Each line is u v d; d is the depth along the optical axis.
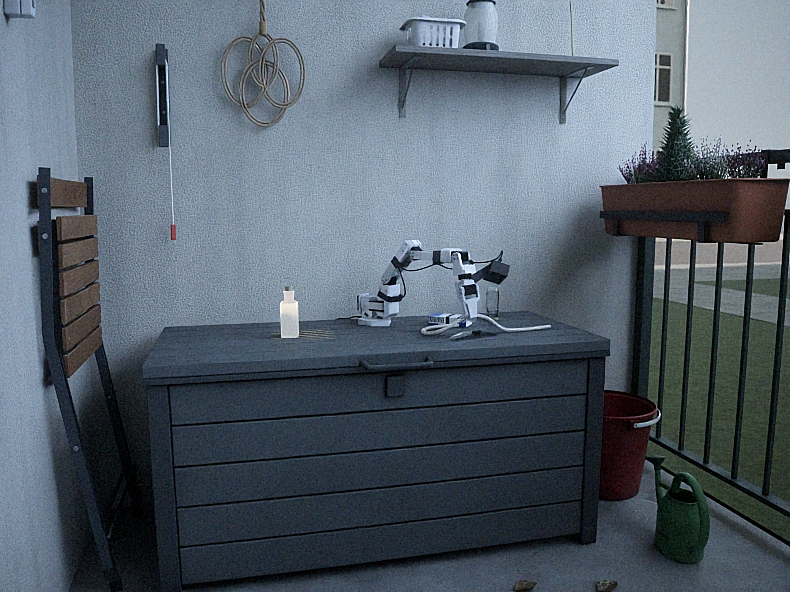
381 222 1.929
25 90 1.279
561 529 1.630
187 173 1.783
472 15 1.782
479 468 1.552
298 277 1.893
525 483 1.587
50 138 1.457
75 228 1.435
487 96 1.956
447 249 1.604
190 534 1.408
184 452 1.382
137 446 1.846
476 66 1.857
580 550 1.619
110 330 1.788
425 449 1.512
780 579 1.462
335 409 1.448
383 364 1.406
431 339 1.580
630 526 1.738
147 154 1.752
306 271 1.896
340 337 1.610
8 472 1.112
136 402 1.830
